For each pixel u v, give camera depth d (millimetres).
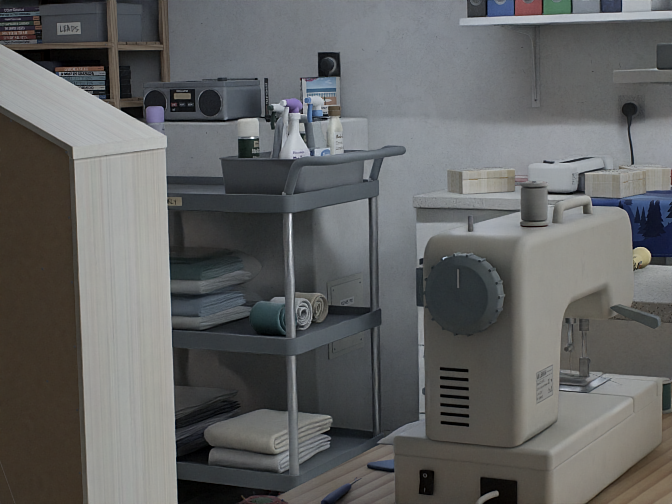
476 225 1628
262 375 4651
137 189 3013
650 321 1733
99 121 3009
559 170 4024
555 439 1559
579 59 4466
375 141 4792
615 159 4450
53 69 4919
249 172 4048
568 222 1647
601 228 1715
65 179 2805
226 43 4995
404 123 4740
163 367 3130
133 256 3004
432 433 1568
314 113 4145
